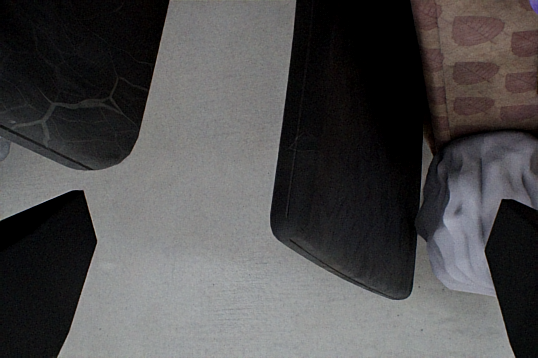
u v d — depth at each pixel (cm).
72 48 19.7
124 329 90.5
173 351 86.2
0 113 18.0
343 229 42.9
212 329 84.9
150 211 95.6
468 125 59.3
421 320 74.3
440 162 62.5
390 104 55.9
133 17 22.7
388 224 55.8
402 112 61.2
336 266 45.4
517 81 50.1
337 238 41.8
